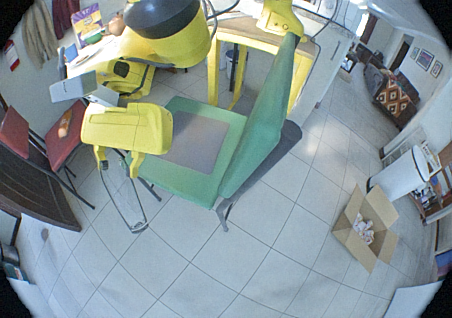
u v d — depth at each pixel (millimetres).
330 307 559
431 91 655
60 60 81
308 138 1221
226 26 442
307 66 411
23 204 253
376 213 701
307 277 699
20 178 304
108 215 798
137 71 191
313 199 960
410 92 1158
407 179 593
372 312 413
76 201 795
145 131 209
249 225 862
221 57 1482
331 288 639
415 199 861
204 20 163
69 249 604
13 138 181
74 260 576
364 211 794
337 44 573
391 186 752
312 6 511
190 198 451
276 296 645
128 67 172
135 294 580
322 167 1091
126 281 612
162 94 1367
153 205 873
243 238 823
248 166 161
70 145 502
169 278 671
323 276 692
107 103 178
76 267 554
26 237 447
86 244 666
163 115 208
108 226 764
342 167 1107
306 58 390
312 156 1133
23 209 243
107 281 578
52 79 584
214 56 542
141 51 190
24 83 317
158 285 639
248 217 886
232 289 669
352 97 1744
